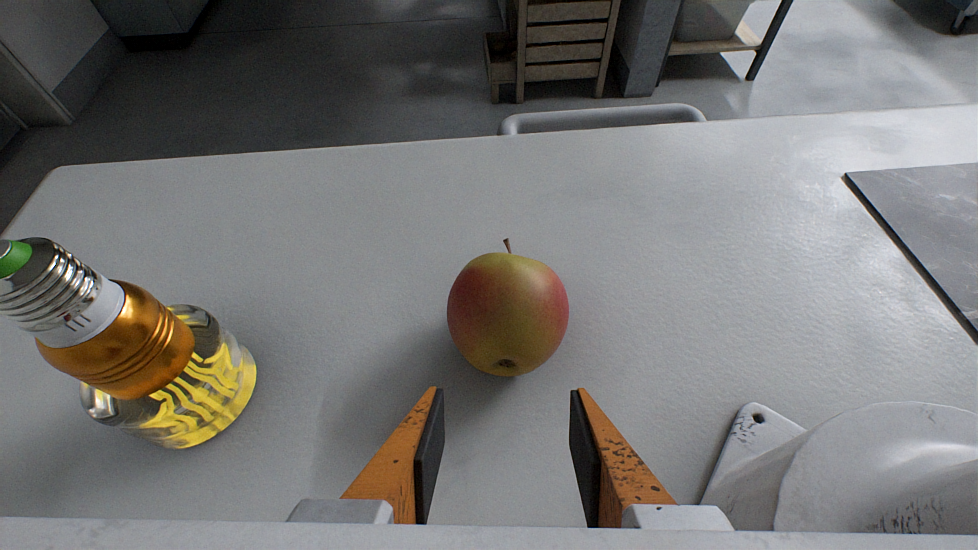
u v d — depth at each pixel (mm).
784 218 296
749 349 240
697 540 52
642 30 1628
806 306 255
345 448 213
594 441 100
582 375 233
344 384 232
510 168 330
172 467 209
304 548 51
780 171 323
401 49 2126
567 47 1671
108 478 207
